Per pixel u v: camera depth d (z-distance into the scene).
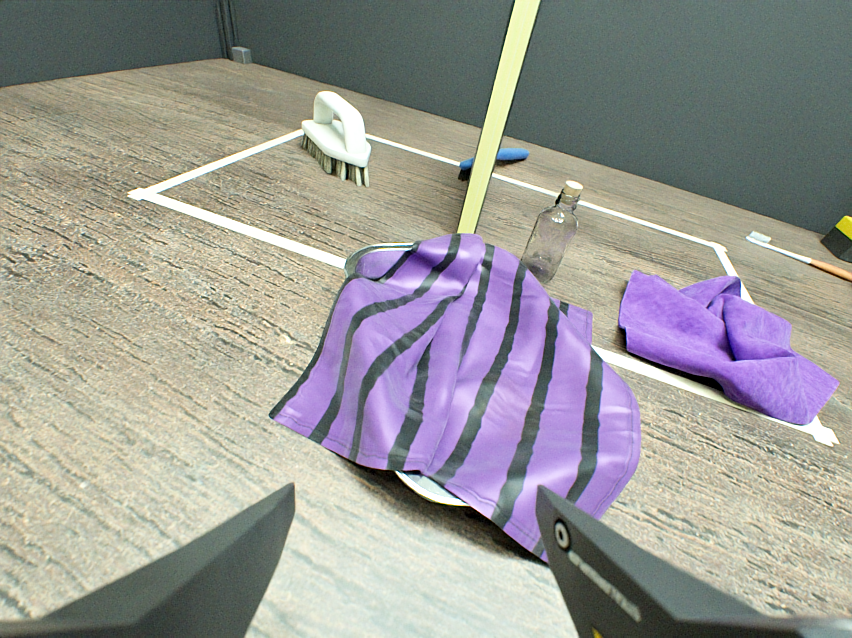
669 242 0.526
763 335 0.355
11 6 0.482
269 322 0.278
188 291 0.286
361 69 0.775
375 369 0.215
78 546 0.161
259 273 0.316
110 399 0.212
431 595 0.173
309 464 0.207
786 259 0.566
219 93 0.642
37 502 0.169
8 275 0.264
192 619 0.068
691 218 0.617
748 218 0.678
